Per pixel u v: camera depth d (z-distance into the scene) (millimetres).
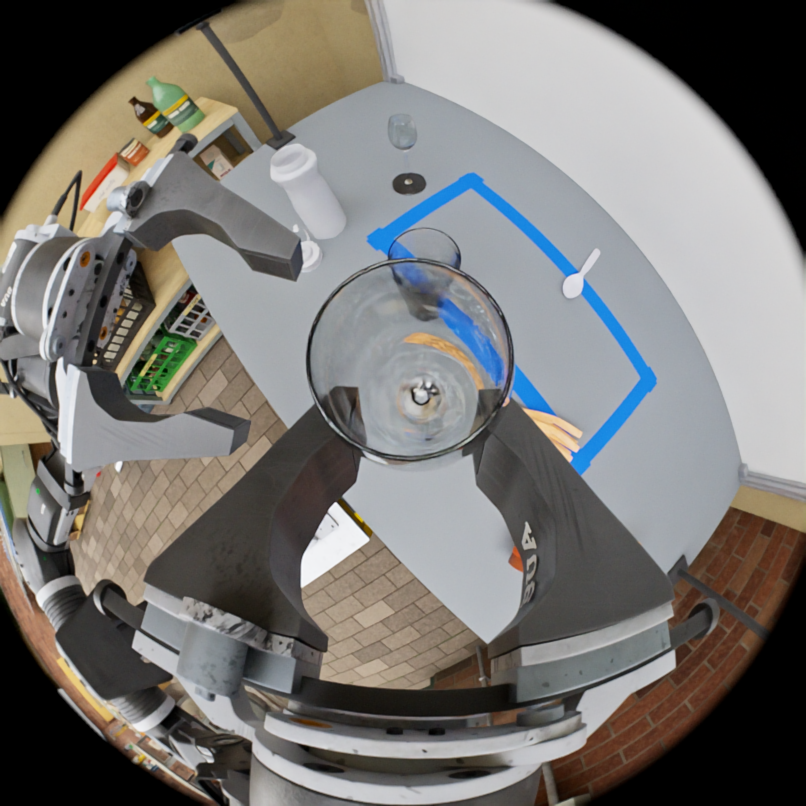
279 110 781
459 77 367
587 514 61
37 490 147
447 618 1246
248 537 61
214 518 64
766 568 236
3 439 527
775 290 128
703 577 542
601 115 233
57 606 111
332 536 815
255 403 1338
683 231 286
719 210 169
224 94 526
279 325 505
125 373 945
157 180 71
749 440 342
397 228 483
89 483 217
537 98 302
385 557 1277
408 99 479
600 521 59
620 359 443
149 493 1431
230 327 517
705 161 121
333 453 88
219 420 95
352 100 495
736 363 320
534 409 461
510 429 86
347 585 1297
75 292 66
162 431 85
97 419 77
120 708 84
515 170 458
